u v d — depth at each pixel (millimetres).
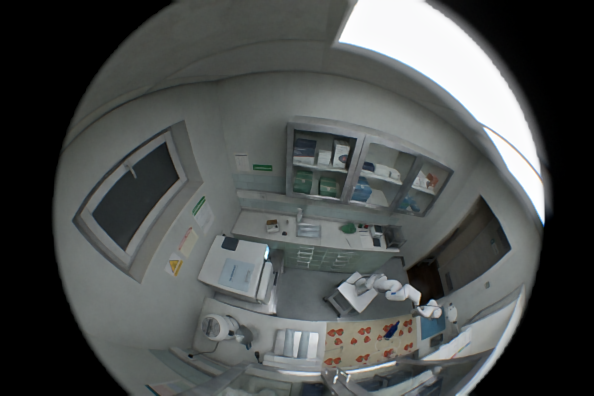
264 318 1019
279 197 1590
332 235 1666
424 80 208
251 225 1697
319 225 1746
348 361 748
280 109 951
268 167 1372
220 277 975
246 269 1050
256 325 967
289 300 1908
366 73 450
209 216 1163
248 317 1007
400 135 926
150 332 349
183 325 691
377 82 575
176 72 220
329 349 844
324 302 1903
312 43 217
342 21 81
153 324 404
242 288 942
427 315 546
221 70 445
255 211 1856
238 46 198
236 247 1178
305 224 1749
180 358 407
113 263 267
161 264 605
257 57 346
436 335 702
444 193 1199
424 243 1814
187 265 872
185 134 700
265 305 1247
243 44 193
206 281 941
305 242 1584
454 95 152
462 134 620
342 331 954
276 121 1031
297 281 2123
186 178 964
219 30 87
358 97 793
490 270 441
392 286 932
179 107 528
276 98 883
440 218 1501
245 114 989
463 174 921
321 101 871
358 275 1499
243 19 72
